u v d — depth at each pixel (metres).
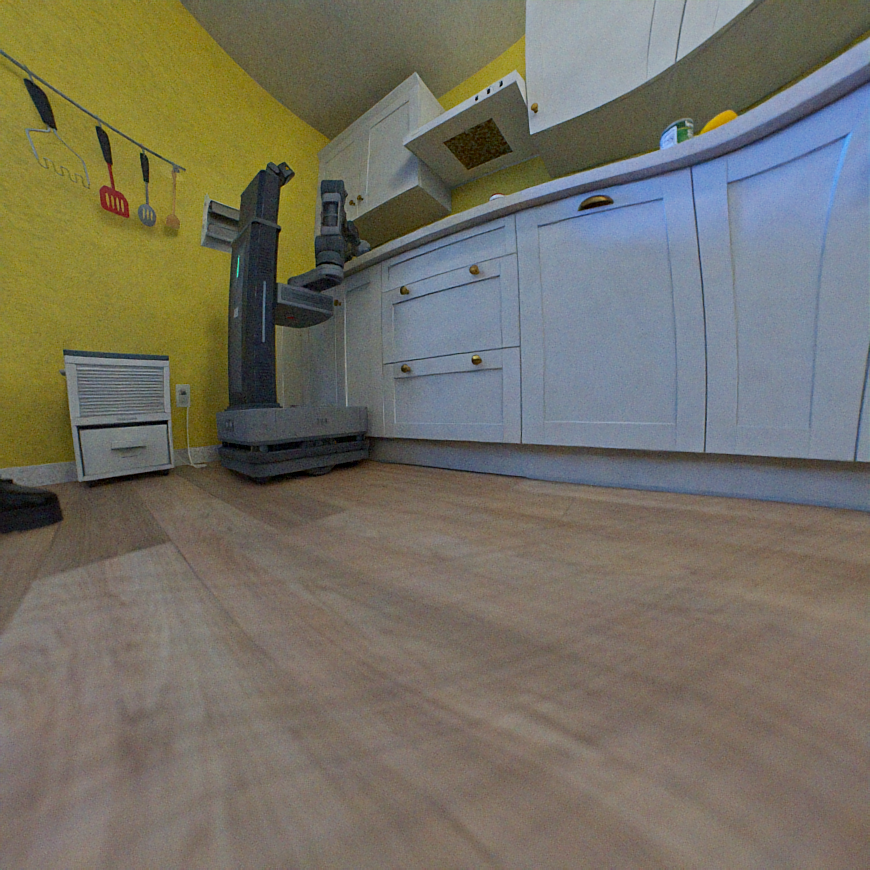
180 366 1.329
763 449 0.600
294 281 1.139
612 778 0.154
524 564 0.451
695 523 0.551
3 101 0.889
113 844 0.137
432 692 0.231
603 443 0.818
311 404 1.596
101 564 0.398
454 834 0.134
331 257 1.073
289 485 0.966
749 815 0.140
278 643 0.281
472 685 0.238
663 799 0.144
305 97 1.535
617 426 0.793
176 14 1.189
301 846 0.130
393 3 1.174
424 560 0.473
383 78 1.463
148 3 1.131
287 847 0.130
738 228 0.581
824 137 0.501
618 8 0.844
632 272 0.733
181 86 1.187
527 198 0.821
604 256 0.767
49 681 0.217
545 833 0.133
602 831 0.133
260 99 1.459
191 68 1.215
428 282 1.098
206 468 1.268
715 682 0.209
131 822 0.142
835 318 0.508
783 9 0.719
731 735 0.171
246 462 0.928
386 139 1.488
